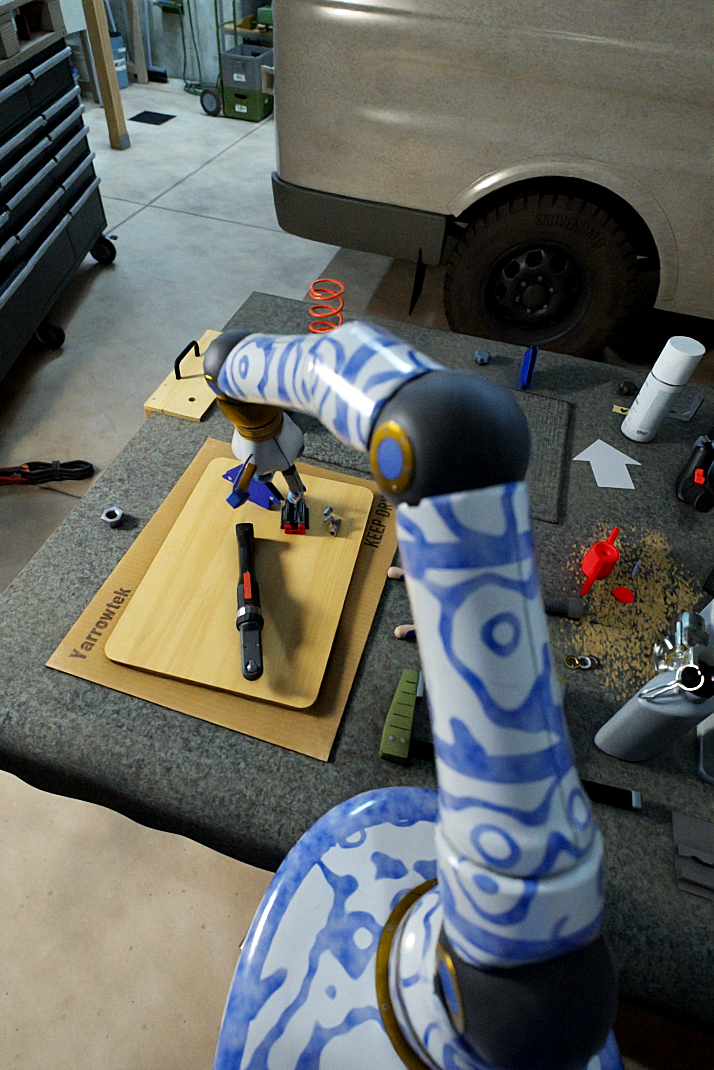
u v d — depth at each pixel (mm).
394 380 348
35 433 2256
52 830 1369
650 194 2003
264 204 3821
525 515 329
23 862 1324
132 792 709
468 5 1803
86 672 773
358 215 2347
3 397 2385
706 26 1682
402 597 888
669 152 1912
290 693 759
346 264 3335
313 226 2461
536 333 2555
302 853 573
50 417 2322
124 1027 1151
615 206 2212
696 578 947
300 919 533
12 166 2142
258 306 1420
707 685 623
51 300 2529
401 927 495
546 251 2313
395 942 492
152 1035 1146
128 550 909
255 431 661
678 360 1025
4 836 1355
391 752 709
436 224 2279
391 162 2175
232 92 4807
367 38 1927
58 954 1220
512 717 321
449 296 2497
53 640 806
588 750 750
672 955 616
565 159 2001
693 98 1794
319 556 909
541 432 1160
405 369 351
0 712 737
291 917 533
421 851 574
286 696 756
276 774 708
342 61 1996
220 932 1261
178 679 771
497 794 323
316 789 699
